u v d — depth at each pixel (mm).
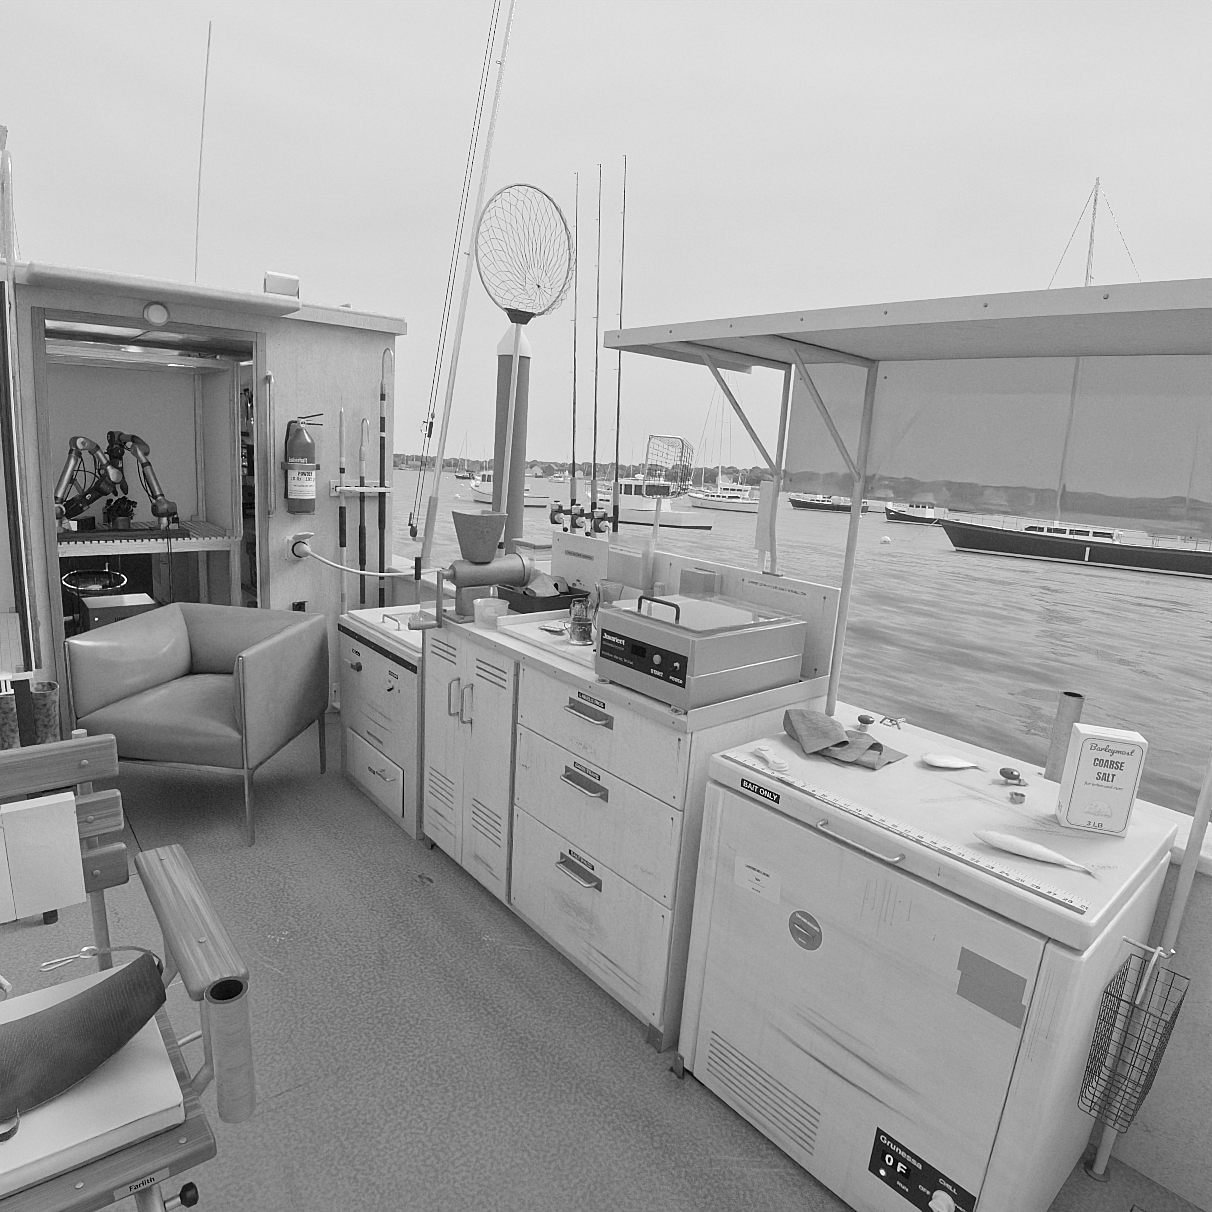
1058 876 1231
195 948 1057
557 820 2121
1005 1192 1216
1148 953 1547
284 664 2848
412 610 3296
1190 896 1482
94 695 2673
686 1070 1832
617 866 1936
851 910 1415
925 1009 1311
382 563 4035
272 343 3525
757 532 2228
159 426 4399
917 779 1600
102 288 2894
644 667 1817
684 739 1715
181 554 5634
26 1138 935
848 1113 1452
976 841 1340
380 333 3853
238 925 2262
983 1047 1234
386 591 4162
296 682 2959
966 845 1323
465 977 2120
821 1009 1484
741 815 1605
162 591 5998
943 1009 1285
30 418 2970
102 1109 995
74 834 1178
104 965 1291
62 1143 936
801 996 1520
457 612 2525
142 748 2646
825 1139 1499
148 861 1261
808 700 2003
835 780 1572
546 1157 1574
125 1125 982
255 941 2196
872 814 1423
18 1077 997
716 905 1682
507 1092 1737
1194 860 1405
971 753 1931
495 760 2345
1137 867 1269
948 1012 1278
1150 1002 1474
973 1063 1249
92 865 1229
